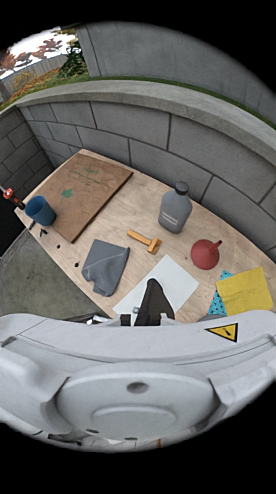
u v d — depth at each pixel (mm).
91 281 547
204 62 447
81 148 967
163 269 519
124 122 543
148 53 630
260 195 348
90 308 1308
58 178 770
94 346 67
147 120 465
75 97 522
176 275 502
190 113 315
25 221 722
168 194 431
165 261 529
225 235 519
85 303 1333
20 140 1201
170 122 415
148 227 592
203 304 442
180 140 448
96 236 616
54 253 618
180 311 451
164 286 495
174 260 524
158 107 366
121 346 66
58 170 801
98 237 612
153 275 517
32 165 1504
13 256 1679
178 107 323
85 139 836
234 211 496
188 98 318
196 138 395
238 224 522
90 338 75
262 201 355
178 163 545
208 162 436
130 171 698
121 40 560
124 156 748
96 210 639
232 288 434
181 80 750
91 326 91
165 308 209
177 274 502
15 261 1645
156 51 573
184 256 523
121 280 531
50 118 844
